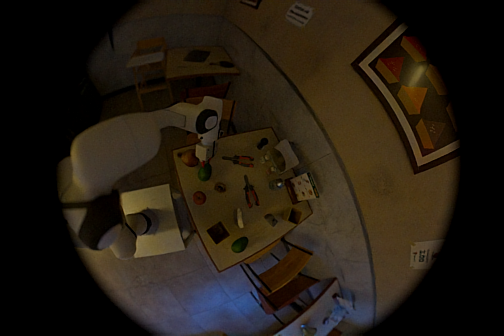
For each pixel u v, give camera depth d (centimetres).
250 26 70.4
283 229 68.4
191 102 72.5
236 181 68.6
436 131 14.3
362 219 48.6
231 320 74.6
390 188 35.2
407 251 24.8
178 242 57.0
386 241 36.3
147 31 65.3
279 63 66.4
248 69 95.5
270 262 122.7
